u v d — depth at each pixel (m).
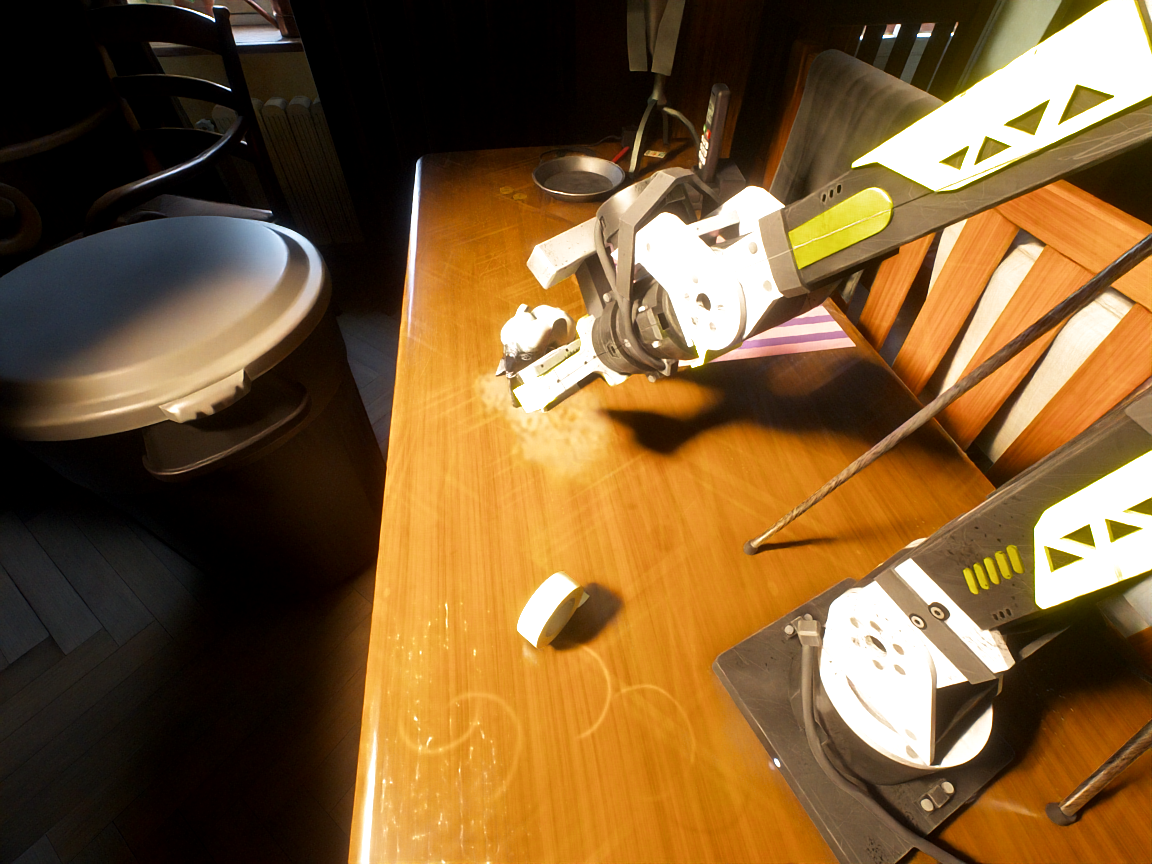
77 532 1.332
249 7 1.822
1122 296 0.680
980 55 2.332
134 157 1.734
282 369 0.806
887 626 0.259
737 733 0.361
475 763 0.349
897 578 0.246
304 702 1.066
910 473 0.514
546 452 0.531
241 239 0.901
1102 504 0.160
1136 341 0.617
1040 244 0.774
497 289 0.731
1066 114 0.134
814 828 0.326
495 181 0.974
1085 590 0.173
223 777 0.979
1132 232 0.594
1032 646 0.230
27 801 0.953
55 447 0.710
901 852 0.307
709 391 0.593
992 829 0.326
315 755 1.003
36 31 1.581
